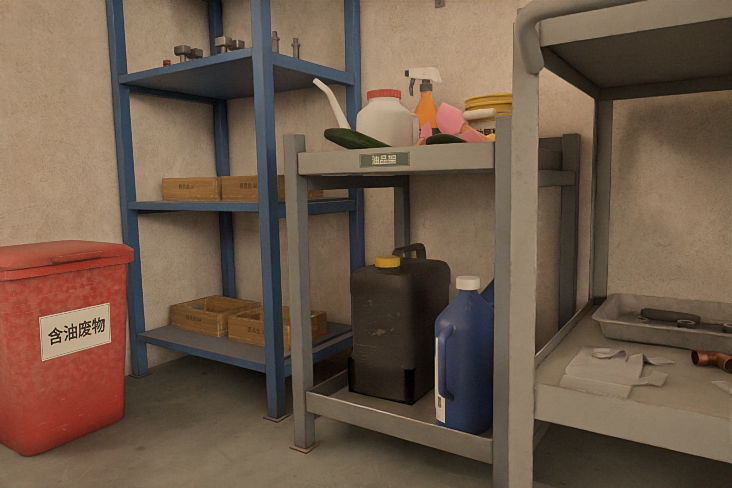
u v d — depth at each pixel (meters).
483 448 0.933
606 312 1.036
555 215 1.309
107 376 1.294
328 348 1.497
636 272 1.223
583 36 0.644
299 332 1.143
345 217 1.663
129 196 1.588
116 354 1.307
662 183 1.175
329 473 1.082
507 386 0.894
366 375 1.213
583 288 1.291
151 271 1.719
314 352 1.445
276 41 1.417
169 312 1.784
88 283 1.228
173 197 1.626
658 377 0.755
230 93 1.749
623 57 0.871
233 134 1.897
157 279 1.739
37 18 1.398
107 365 1.290
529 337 0.716
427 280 1.201
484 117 1.131
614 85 1.138
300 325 1.139
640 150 1.192
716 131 1.110
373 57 1.546
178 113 1.778
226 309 1.801
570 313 1.272
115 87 1.550
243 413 1.372
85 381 1.248
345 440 1.218
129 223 1.592
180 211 1.746
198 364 1.753
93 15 1.522
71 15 1.471
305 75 1.391
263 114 1.241
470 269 1.449
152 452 1.181
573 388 0.737
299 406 1.166
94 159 1.544
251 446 1.199
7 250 1.175
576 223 1.254
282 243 1.822
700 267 1.152
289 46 1.714
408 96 1.497
